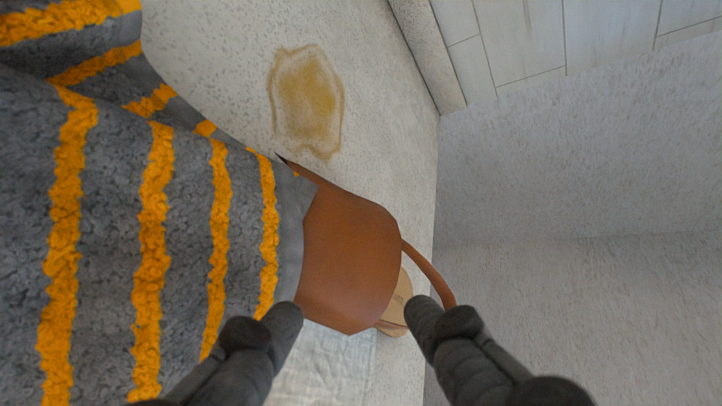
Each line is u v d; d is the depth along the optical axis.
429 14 0.416
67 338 0.091
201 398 0.060
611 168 0.615
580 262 0.822
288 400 0.174
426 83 0.508
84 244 0.094
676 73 0.439
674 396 0.611
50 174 0.088
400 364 0.296
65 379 0.091
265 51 0.201
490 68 0.474
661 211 0.699
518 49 0.442
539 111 0.533
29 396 0.088
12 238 0.082
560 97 0.503
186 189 0.109
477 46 0.449
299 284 0.153
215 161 0.122
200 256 0.111
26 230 0.084
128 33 0.115
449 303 0.293
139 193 0.100
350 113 0.284
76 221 0.093
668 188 0.634
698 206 0.663
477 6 0.405
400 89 0.405
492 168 0.678
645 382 0.642
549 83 0.486
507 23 0.416
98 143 0.092
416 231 0.381
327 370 0.206
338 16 0.291
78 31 0.098
